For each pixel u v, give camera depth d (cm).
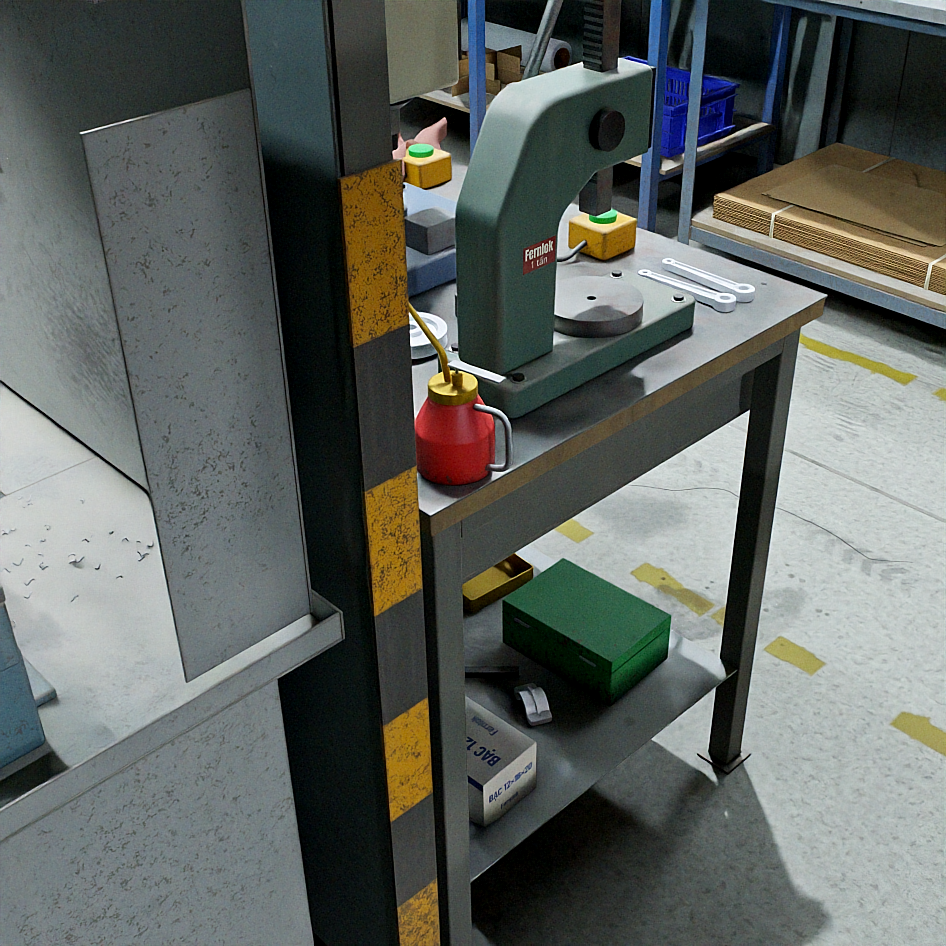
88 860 115.6
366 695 133.9
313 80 97.8
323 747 147.7
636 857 195.3
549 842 198.0
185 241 95.1
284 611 119.2
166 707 115.9
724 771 209.1
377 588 123.7
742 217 353.3
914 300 318.6
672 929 184.4
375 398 112.8
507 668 197.3
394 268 108.0
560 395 144.0
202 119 92.0
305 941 145.5
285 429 110.0
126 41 104.3
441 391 126.2
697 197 419.7
